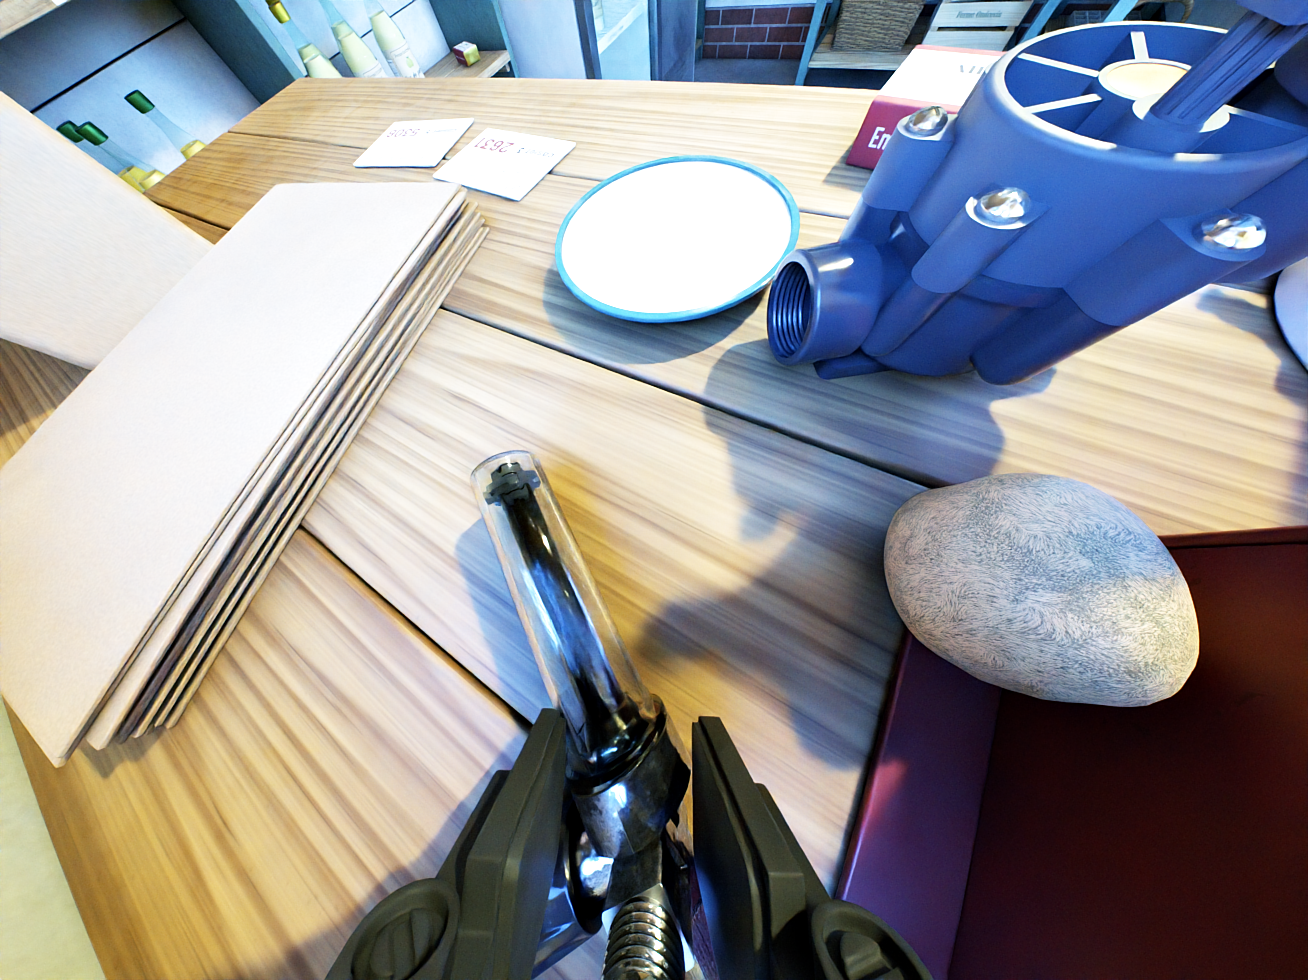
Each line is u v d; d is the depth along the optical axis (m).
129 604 0.102
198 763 0.104
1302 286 0.099
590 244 0.153
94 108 0.642
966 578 0.060
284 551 0.130
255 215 0.198
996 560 0.057
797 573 0.099
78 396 0.154
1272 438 0.091
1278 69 0.051
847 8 1.431
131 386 0.149
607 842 0.060
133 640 0.097
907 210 0.085
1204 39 0.060
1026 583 0.052
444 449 0.137
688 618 0.099
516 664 0.101
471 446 0.136
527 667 0.100
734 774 0.054
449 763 0.093
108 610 0.102
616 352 0.142
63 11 0.575
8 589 0.113
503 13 1.041
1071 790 0.059
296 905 0.085
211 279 0.176
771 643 0.093
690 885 0.058
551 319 0.156
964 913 0.065
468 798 0.089
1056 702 0.067
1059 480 0.058
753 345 0.132
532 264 0.175
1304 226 0.054
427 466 0.135
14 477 0.138
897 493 0.103
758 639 0.094
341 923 0.083
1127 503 0.091
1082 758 0.059
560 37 1.028
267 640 0.117
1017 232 0.061
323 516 0.134
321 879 0.087
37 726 0.090
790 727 0.085
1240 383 0.098
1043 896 0.056
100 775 0.107
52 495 0.129
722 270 0.133
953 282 0.072
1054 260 0.066
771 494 0.109
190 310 0.167
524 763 0.055
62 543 0.117
